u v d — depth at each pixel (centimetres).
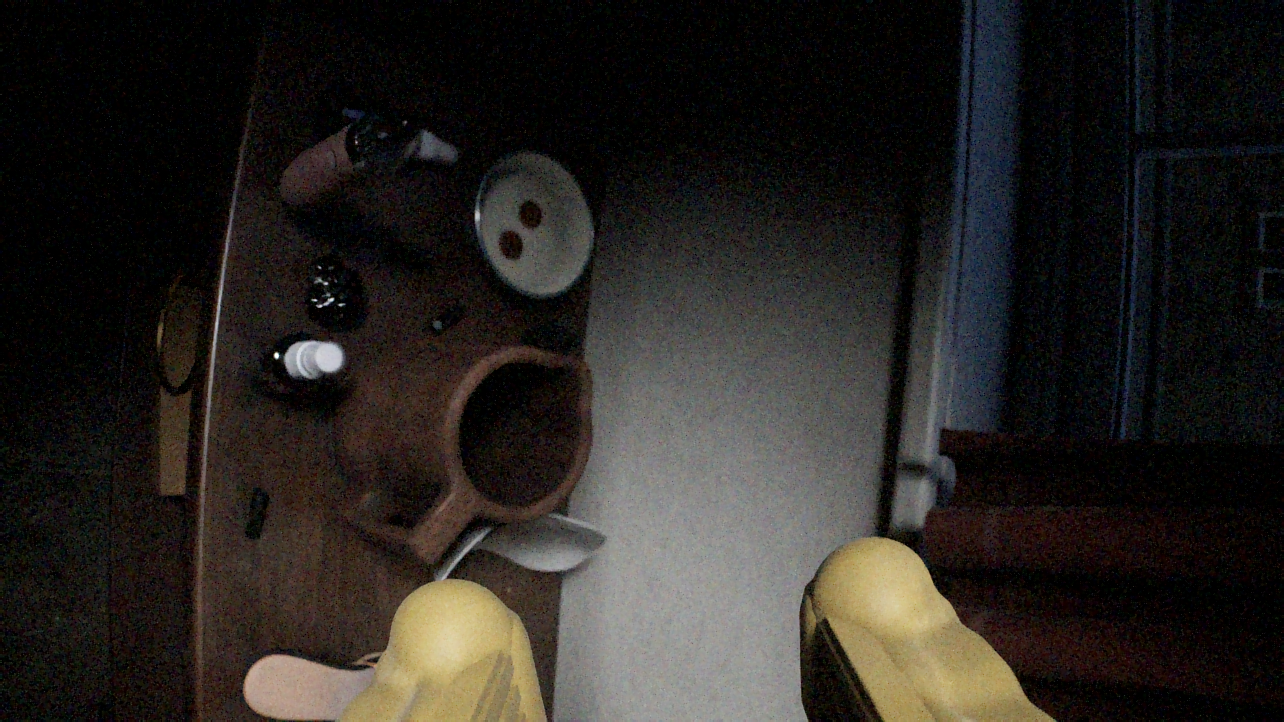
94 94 83.2
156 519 87.7
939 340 48.5
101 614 95.1
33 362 83.6
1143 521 35.0
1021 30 57.5
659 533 67.2
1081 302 59.3
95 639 94.6
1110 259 57.6
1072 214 58.9
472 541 47.4
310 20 42.3
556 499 45.7
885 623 9.6
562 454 47.4
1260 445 32.4
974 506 45.5
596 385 72.4
